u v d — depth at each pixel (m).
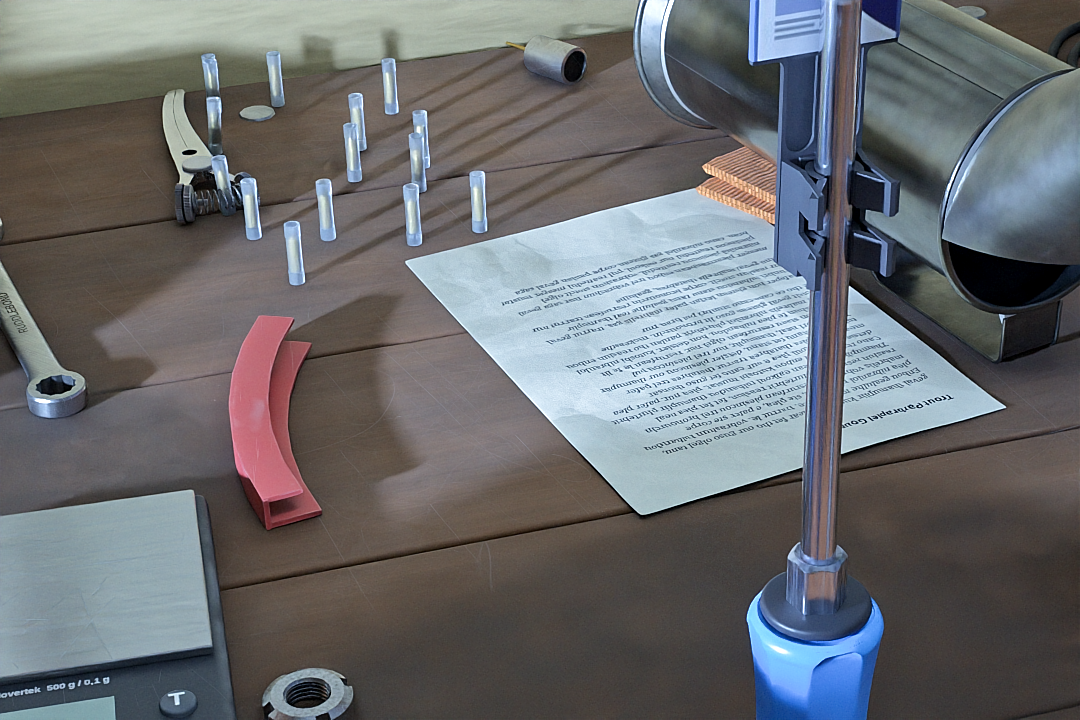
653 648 0.658
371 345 0.825
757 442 0.755
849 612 0.476
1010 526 0.707
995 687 0.637
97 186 0.953
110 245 0.904
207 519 0.701
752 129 0.850
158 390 0.800
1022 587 0.680
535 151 0.970
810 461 0.459
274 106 1.022
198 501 0.708
